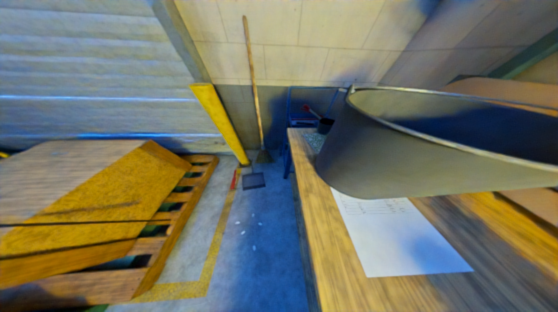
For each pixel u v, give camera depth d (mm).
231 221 879
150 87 728
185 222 842
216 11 510
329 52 657
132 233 674
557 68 303
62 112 843
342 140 193
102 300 515
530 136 158
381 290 175
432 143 102
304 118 906
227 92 837
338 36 599
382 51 664
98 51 564
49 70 625
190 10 504
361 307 163
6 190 466
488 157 87
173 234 742
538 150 147
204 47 614
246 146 1476
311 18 540
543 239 235
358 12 531
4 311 485
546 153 141
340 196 294
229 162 1362
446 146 97
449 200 295
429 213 268
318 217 253
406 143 116
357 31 586
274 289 628
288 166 905
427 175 126
